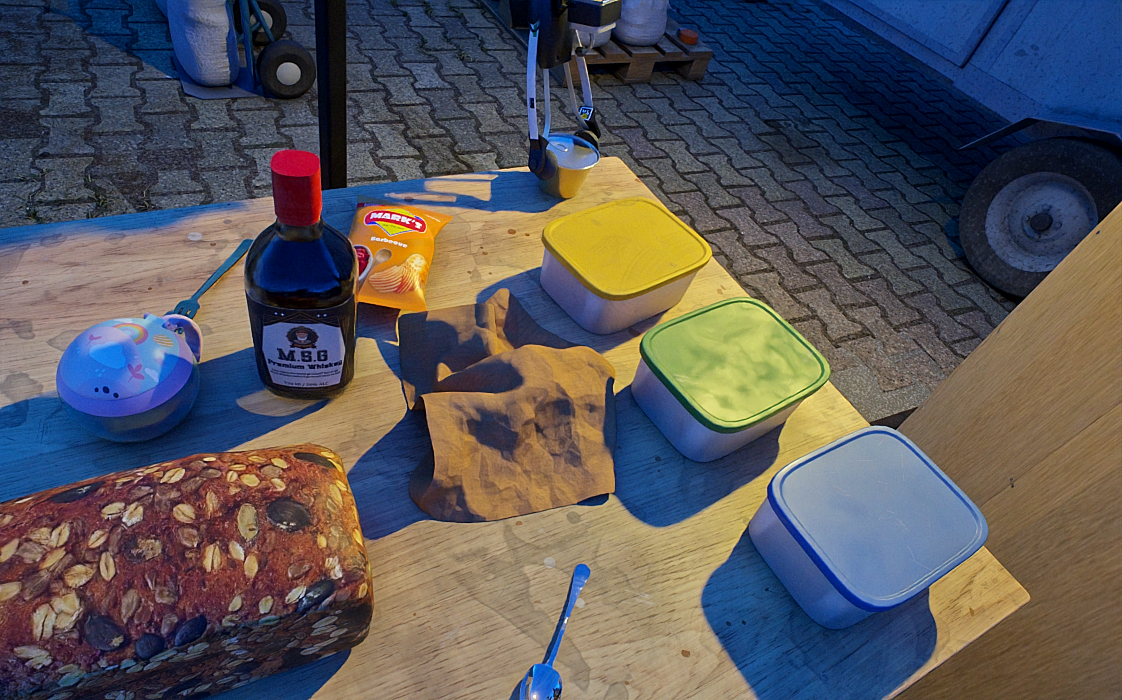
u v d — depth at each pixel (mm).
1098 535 755
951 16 2485
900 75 3841
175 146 2089
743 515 620
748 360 663
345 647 459
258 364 584
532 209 885
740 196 2551
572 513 587
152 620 358
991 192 2373
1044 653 750
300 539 404
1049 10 2244
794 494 561
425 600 511
